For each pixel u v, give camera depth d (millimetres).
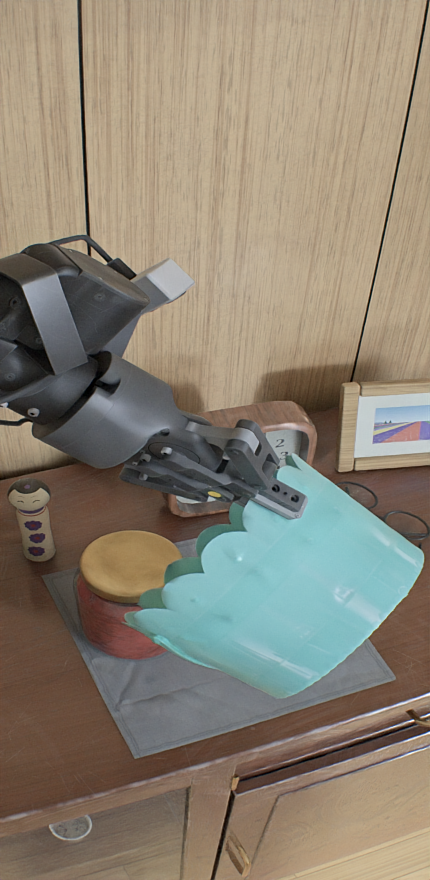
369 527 679
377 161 974
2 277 526
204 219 960
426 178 1017
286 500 632
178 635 661
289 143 918
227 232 985
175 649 685
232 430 573
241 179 935
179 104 839
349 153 953
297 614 636
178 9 758
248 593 635
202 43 794
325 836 1343
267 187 954
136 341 1066
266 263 1039
